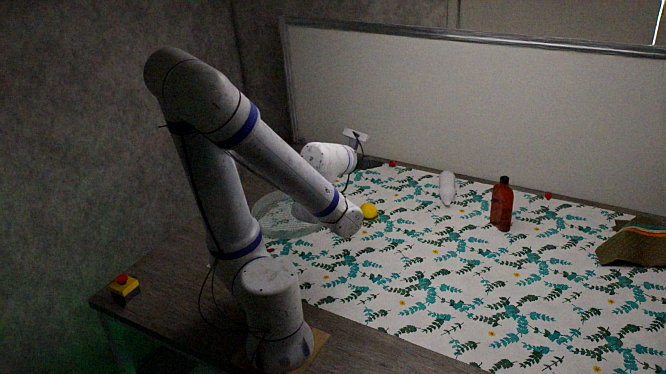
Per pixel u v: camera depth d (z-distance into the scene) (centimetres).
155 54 131.1
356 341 163.8
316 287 185.3
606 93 195.3
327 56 248.2
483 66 213.5
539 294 175.0
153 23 241.4
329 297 180.7
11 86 193.5
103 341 254.2
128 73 235.4
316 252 201.6
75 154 221.2
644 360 150.6
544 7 209.1
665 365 148.7
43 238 216.6
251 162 132.8
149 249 267.4
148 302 184.9
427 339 162.4
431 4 227.6
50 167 212.9
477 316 168.9
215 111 116.9
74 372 243.4
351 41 238.2
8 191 200.4
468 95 222.4
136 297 187.5
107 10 220.3
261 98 301.5
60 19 204.0
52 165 213.4
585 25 204.8
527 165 223.8
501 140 224.4
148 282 193.9
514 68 207.7
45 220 215.7
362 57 239.2
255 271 149.5
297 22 244.4
